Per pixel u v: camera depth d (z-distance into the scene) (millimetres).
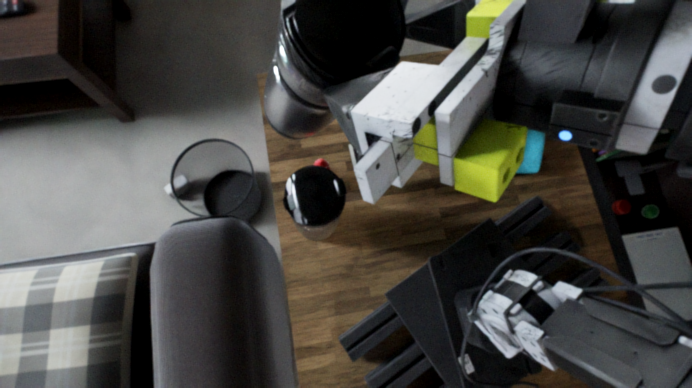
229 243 764
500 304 421
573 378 611
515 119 172
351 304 621
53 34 1019
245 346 720
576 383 610
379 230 652
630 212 1399
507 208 672
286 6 210
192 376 684
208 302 717
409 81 161
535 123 167
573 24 136
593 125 139
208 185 1393
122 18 1542
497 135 158
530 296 412
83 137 1433
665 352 297
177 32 1555
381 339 572
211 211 1388
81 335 747
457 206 668
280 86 284
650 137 138
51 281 776
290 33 208
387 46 222
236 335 714
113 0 1447
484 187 157
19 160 1401
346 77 216
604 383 312
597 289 363
